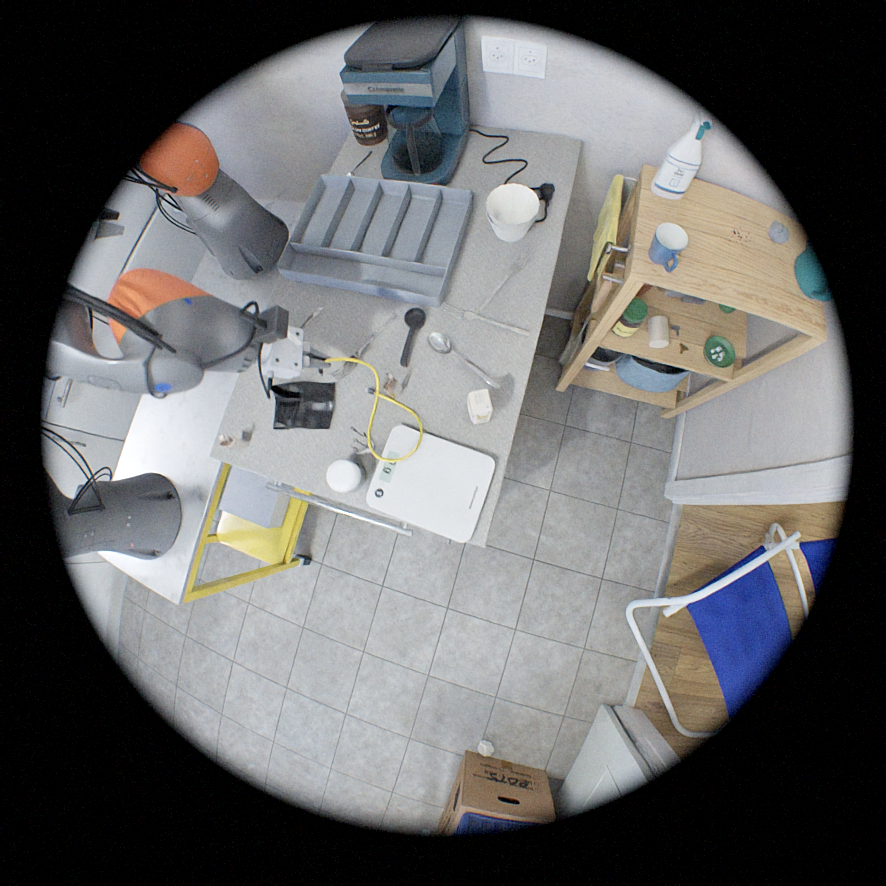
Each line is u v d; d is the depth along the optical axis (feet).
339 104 2.944
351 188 2.752
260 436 2.463
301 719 4.699
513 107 2.618
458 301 2.518
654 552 4.717
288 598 5.084
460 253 2.596
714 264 2.457
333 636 4.914
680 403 4.517
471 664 4.666
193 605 5.194
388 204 2.743
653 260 2.470
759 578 3.981
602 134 2.612
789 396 2.854
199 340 1.448
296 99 2.943
